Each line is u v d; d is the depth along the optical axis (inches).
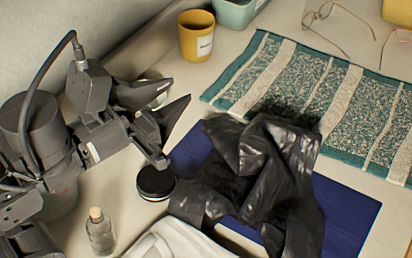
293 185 33.73
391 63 43.73
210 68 42.71
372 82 41.65
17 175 19.70
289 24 47.44
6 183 20.20
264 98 39.98
